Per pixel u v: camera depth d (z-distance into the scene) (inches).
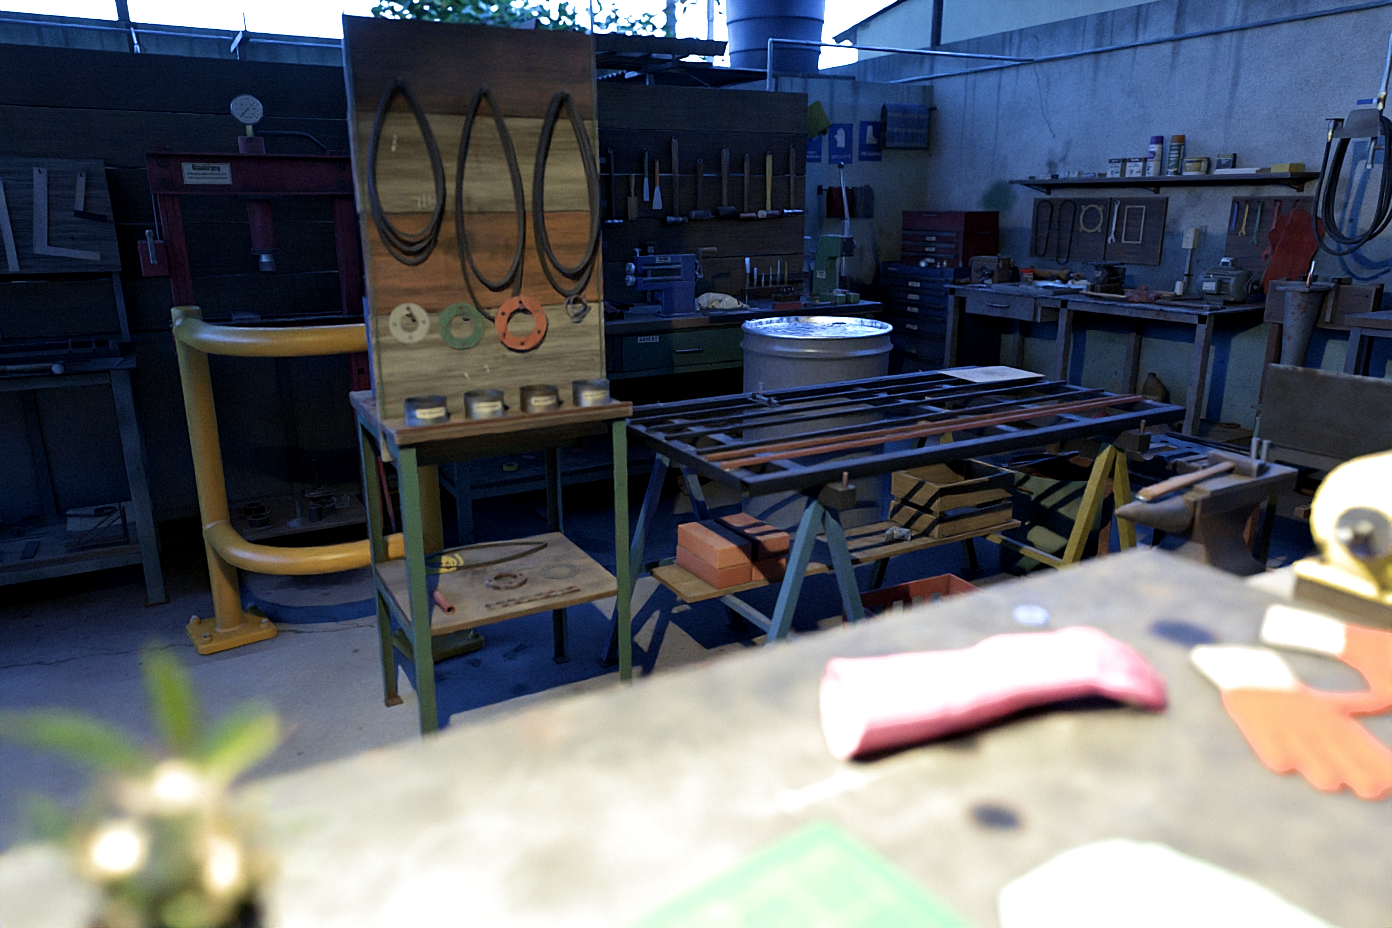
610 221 180.38
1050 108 227.58
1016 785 29.85
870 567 146.17
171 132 144.78
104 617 130.89
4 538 135.60
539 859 26.62
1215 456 89.95
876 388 119.97
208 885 19.17
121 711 107.15
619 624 98.13
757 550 108.69
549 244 90.97
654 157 182.72
